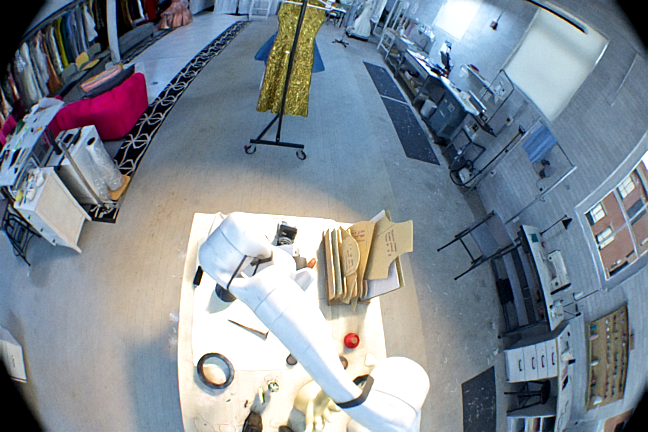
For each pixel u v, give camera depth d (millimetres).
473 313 2029
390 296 1897
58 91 1661
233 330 691
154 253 1476
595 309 1044
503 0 1757
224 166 2096
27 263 644
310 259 917
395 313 1825
